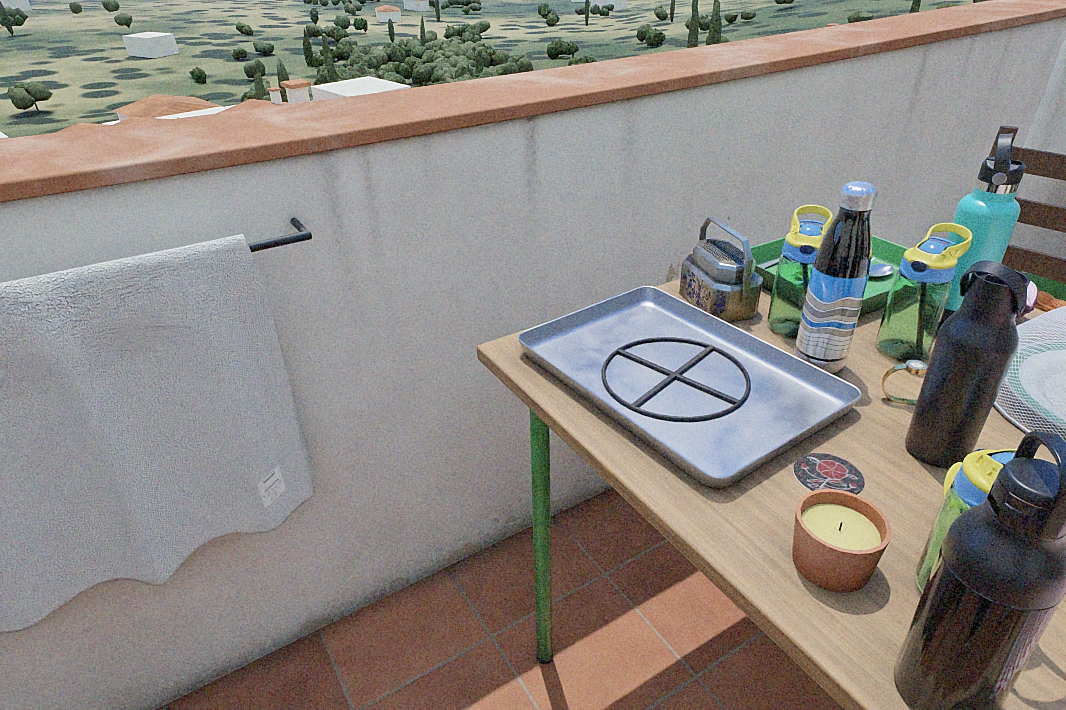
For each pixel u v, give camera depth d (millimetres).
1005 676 519
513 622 1513
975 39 1833
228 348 1027
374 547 1493
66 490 1015
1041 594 473
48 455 982
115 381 982
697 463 826
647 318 1124
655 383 968
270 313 1052
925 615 542
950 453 803
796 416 899
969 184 2148
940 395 778
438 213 1220
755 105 1517
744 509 767
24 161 942
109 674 1282
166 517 1091
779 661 1427
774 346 995
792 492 788
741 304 1101
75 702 1271
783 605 662
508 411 1528
